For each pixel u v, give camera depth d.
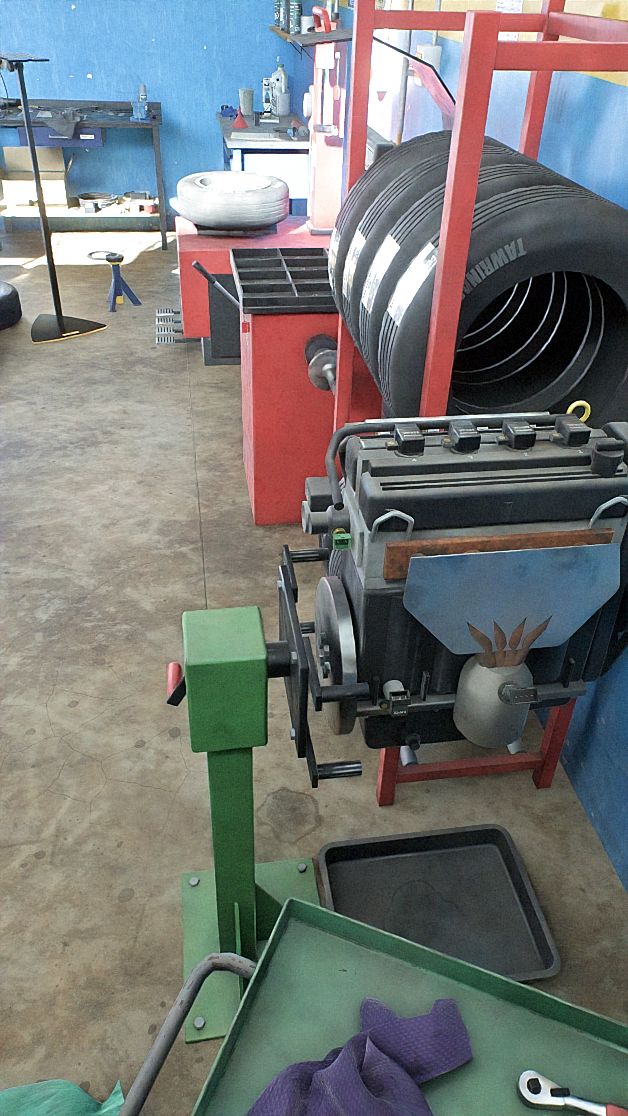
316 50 4.015
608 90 1.842
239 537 3.168
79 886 1.961
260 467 3.076
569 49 1.203
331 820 2.132
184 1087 1.624
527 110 2.020
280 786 2.214
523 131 2.049
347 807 2.166
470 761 2.158
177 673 1.567
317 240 4.343
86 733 2.344
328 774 1.278
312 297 2.712
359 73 1.899
